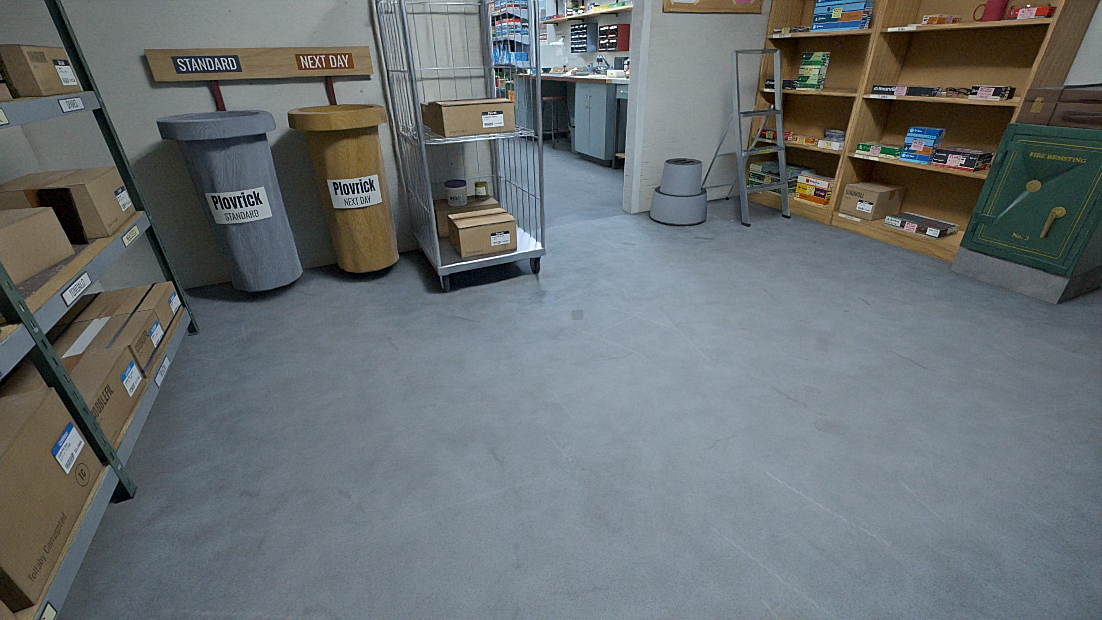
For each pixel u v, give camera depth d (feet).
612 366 5.935
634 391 5.484
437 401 5.406
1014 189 7.203
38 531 3.187
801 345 6.258
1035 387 5.379
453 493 4.253
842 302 7.297
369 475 4.461
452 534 3.886
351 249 7.991
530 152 19.527
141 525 4.031
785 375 5.687
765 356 6.052
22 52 4.304
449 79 8.705
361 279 8.496
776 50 10.317
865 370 5.739
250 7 7.147
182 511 4.149
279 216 7.503
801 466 4.436
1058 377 5.531
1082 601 3.304
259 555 3.759
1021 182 7.113
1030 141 6.925
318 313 7.378
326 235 8.924
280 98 7.762
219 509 4.158
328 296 7.907
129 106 7.037
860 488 4.198
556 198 13.065
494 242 7.926
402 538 3.864
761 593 3.404
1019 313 6.872
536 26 6.646
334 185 7.446
